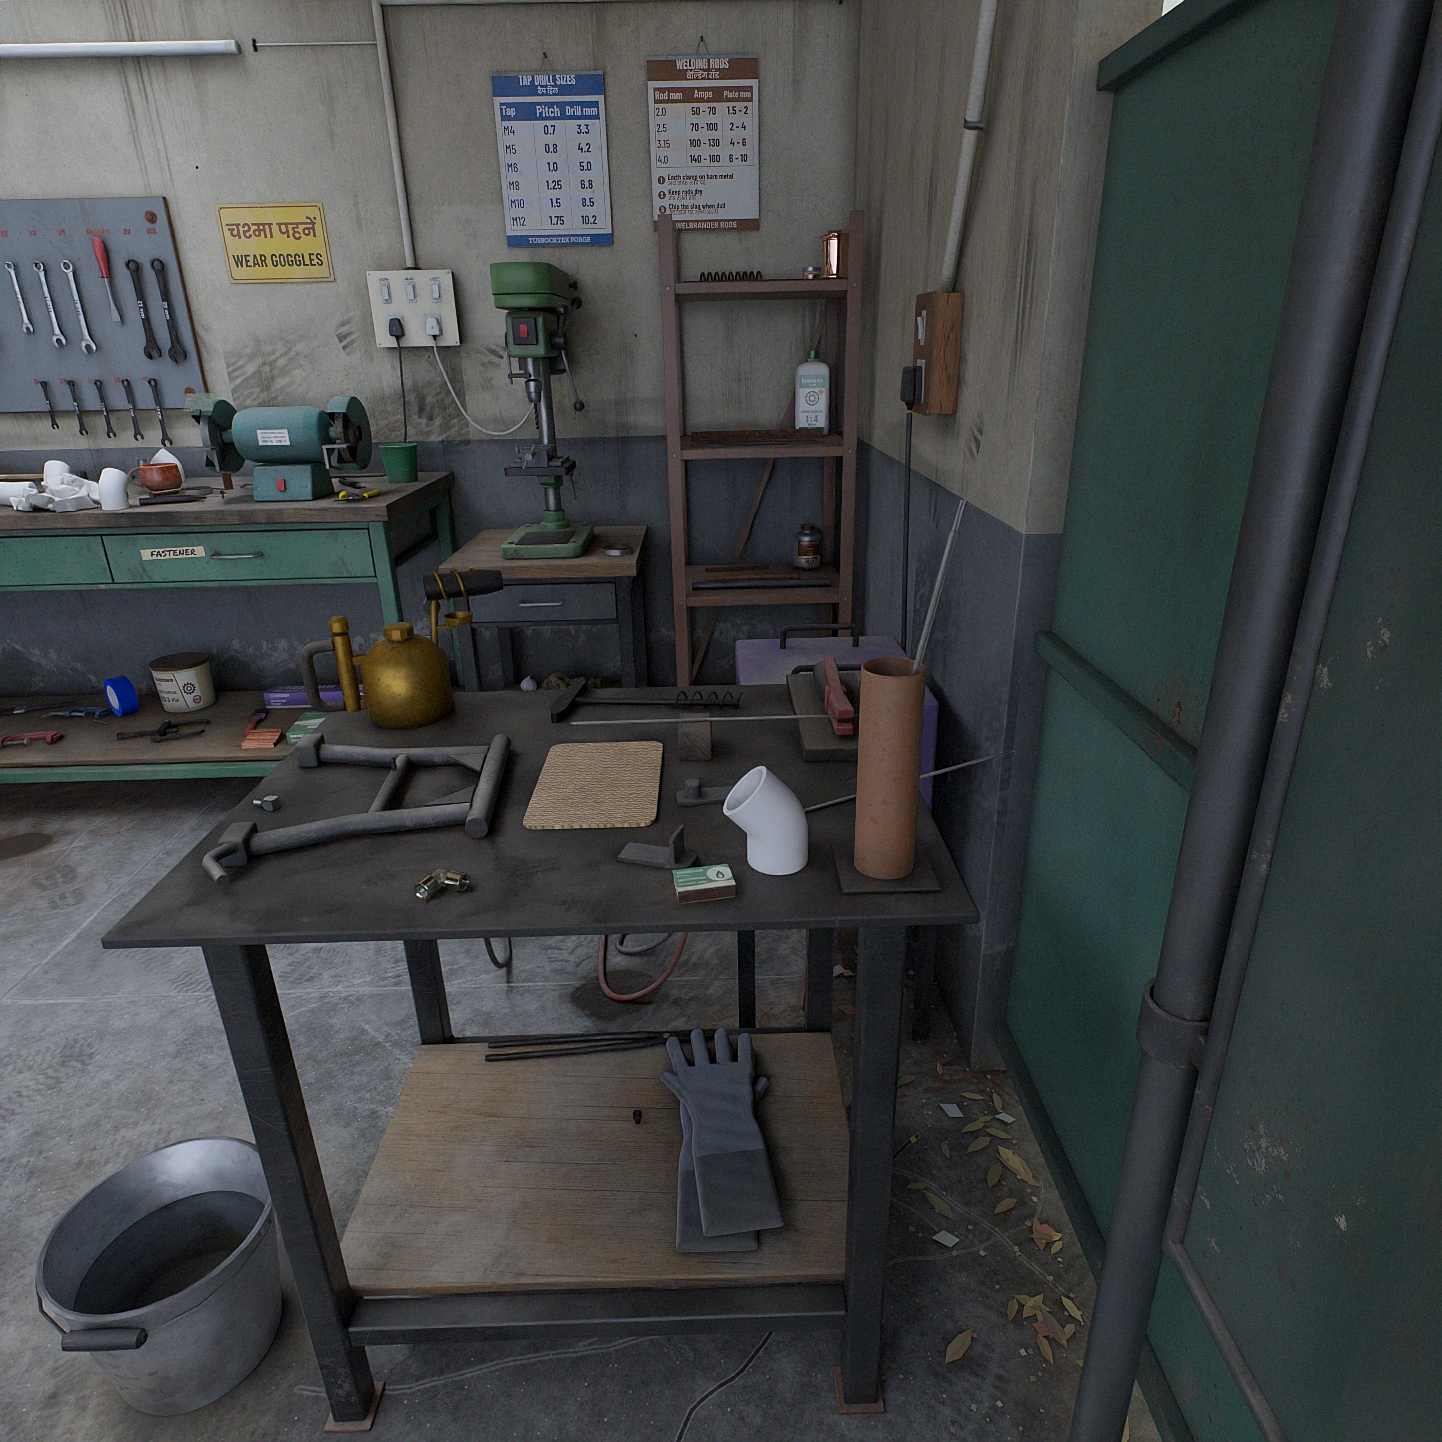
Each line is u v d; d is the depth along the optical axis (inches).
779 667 65.68
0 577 91.12
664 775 42.18
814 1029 58.34
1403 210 17.57
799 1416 43.89
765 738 45.92
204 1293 41.93
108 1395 45.43
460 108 99.17
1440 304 17.04
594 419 111.34
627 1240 44.83
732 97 98.99
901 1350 46.67
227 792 108.17
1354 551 19.49
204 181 101.22
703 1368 46.04
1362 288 19.29
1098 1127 47.70
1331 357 19.79
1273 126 30.99
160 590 118.05
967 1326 47.73
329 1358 42.15
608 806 39.04
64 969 77.33
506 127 99.60
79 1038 69.41
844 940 78.85
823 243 93.92
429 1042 58.10
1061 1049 52.62
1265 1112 23.23
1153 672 40.44
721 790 40.20
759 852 33.94
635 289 106.12
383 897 33.19
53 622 119.32
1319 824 20.85
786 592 103.11
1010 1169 56.72
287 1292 50.23
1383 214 18.82
